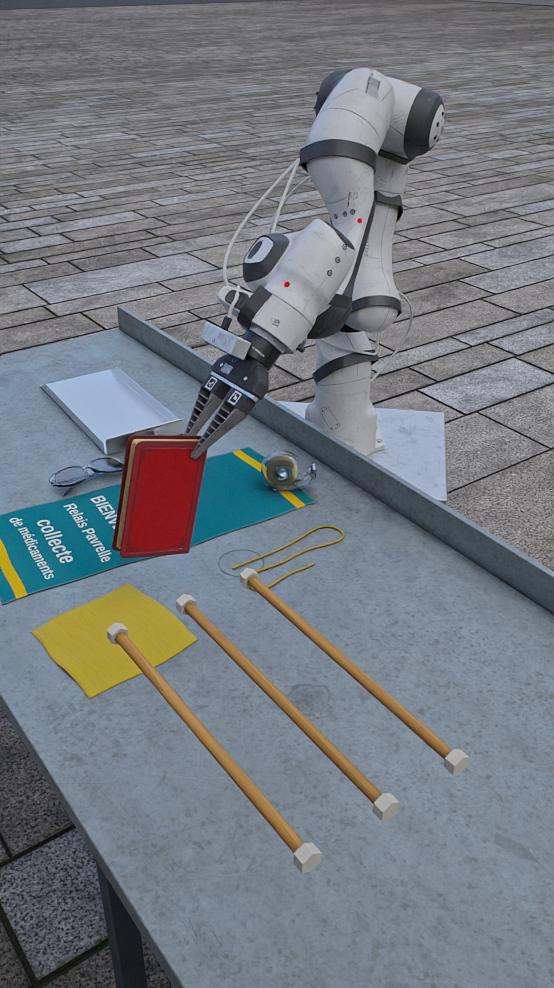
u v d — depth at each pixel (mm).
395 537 1470
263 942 871
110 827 984
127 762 1062
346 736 1098
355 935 877
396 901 909
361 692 1163
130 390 1949
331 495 1581
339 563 1407
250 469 1657
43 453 1708
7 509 1537
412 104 1412
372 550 1438
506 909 902
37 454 1704
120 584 1358
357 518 1518
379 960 856
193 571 1387
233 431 1789
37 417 1838
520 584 1342
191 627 1273
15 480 1621
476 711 1135
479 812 1003
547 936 878
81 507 1542
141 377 2011
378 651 1231
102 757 1068
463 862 948
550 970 848
